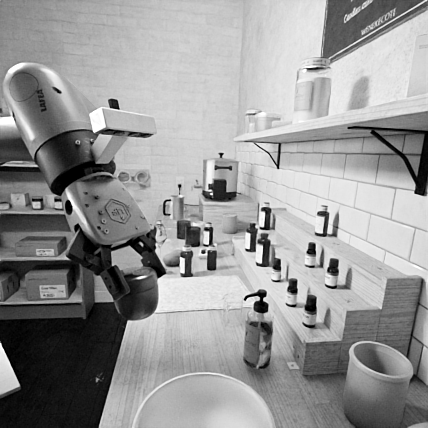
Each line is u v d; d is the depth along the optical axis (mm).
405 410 543
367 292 662
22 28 2136
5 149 571
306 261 859
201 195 2003
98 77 2276
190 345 705
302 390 581
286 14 1407
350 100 890
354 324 610
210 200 1809
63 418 1500
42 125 404
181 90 2378
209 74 2382
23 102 411
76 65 2238
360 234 825
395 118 433
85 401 1608
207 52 2342
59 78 438
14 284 2421
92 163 417
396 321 623
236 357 670
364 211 810
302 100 803
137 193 2509
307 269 845
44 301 2321
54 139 403
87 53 2228
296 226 1061
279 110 1495
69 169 399
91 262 375
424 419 525
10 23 2118
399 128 564
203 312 855
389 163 714
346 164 894
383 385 467
